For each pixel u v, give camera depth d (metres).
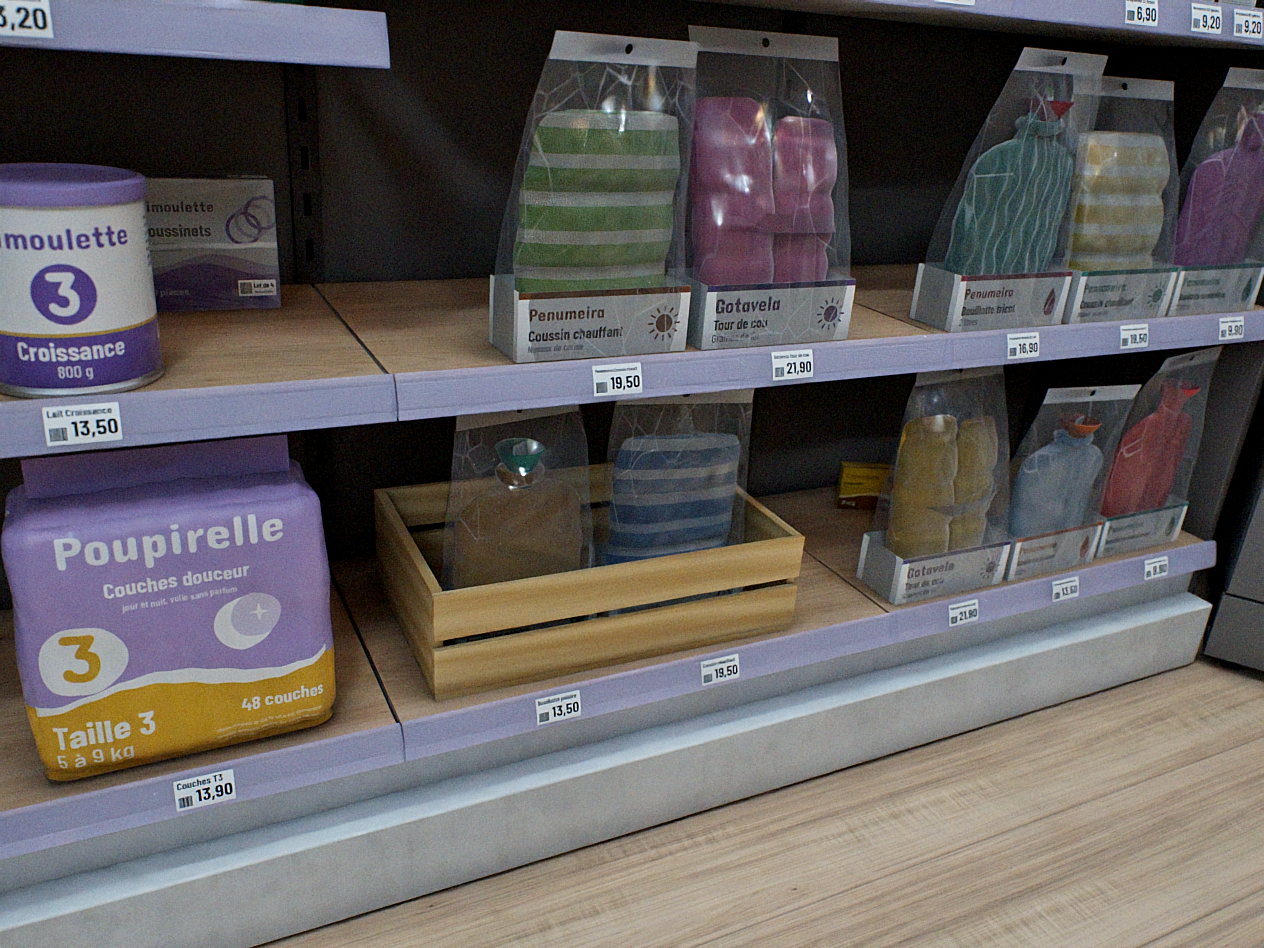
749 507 1.262
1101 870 1.169
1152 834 1.231
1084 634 1.445
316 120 1.099
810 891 1.108
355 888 1.014
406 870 1.035
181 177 0.976
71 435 0.752
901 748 1.336
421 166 1.173
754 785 1.230
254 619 0.907
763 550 1.159
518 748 1.098
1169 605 1.544
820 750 1.262
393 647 1.131
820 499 1.597
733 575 1.154
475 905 1.057
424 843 1.032
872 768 1.309
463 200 1.210
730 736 1.177
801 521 1.516
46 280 0.730
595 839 1.142
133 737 0.892
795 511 1.548
